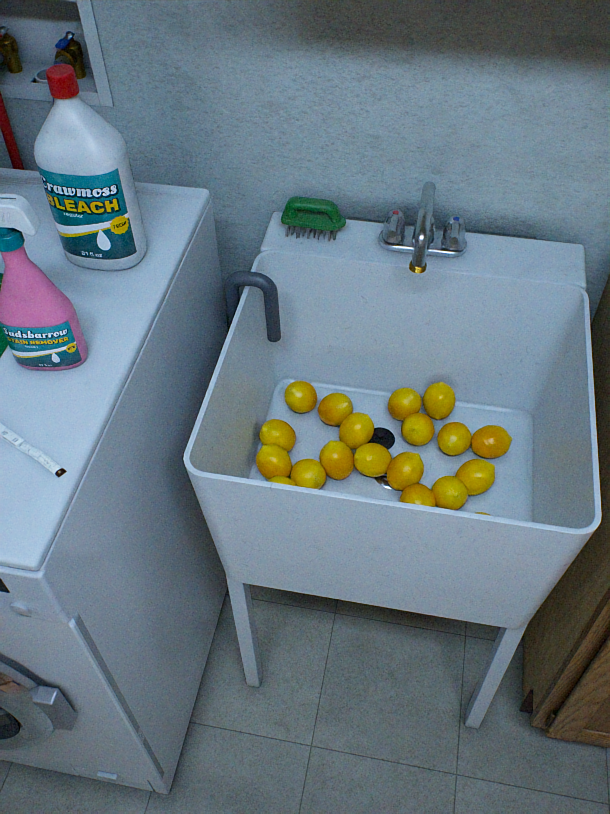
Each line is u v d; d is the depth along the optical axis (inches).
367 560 45.54
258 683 67.19
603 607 45.38
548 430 53.30
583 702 53.92
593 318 59.84
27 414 38.03
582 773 63.15
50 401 38.55
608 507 48.17
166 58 50.38
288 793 62.42
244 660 63.75
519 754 64.14
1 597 35.94
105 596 41.46
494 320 53.98
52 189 41.04
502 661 54.69
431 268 51.99
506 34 45.28
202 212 49.17
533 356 55.63
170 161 56.34
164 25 48.74
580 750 64.29
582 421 45.07
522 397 58.67
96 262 44.30
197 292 50.47
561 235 54.84
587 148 49.61
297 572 48.73
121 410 40.06
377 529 42.31
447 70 47.52
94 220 41.98
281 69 49.48
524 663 68.32
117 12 48.68
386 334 56.75
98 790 62.72
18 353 38.96
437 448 57.53
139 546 45.91
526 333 54.27
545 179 51.80
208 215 50.53
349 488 55.32
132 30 49.38
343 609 72.57
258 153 54.45
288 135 52.94
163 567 51.40
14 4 52.92
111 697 44.92
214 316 55.37
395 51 47.24
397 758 64.04
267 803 61.96
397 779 63.01
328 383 61.50
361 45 47.36
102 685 43.45
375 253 53.07
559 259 52.45
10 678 42.92
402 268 52.32
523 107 48.37
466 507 54.19
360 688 67.80
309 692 67.62
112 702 45.50
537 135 49.58
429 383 59.45
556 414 51.79
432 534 41.60
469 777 63.04
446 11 44.94
